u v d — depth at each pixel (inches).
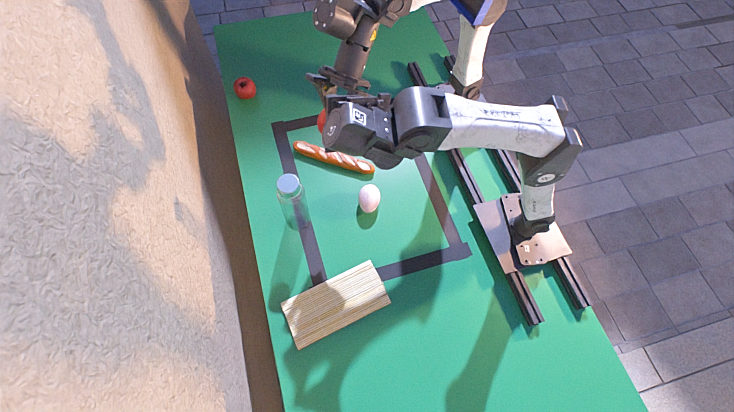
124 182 22.47
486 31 31.16
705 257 72.46
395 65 47.41
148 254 23.44
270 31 48.92
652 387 61.67
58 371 13.72
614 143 83.84
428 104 18.44
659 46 99.20
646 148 83.85
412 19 51.48
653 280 69.84
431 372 31.65
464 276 35.56
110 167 21.18
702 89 92.92
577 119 86.28
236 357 38.15
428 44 49.45
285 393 30.36
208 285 34.38
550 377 31.99
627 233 73.87
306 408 29.97
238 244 52.92
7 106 14.28
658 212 76.48
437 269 35.72
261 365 49.36
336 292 33.90
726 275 71.12
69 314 15.01
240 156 40.15
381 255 36.04
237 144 40.81
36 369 12.75
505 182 40.51
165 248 26.37
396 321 33.37
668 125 87.12
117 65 25.47
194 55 53.06
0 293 12.03
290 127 42.20
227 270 42.93
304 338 31.84
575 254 71.37
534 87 90.18
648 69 95.00
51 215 15.32
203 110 50.40
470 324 33.60
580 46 97.85
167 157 31.32
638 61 96.42
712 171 82.00
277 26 49.41
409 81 46.32
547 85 90.71
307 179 39.34
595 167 80.77
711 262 72.06
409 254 36.24
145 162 26.39
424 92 18.75
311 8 98.35
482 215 36.96
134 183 23.82
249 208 37.49
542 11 102.96
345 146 19.22
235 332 40.06
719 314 67.63
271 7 97.67
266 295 33.76
